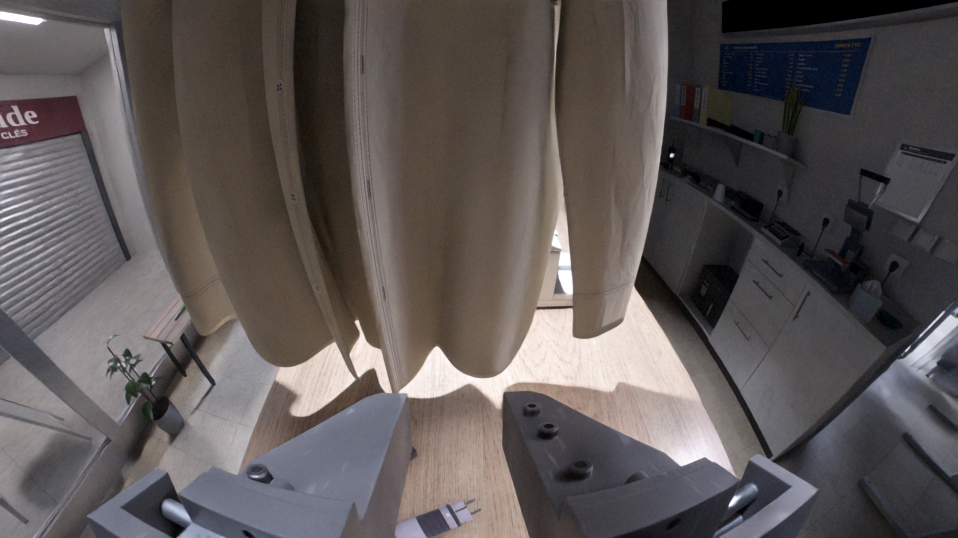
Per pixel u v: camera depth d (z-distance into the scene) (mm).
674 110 1906
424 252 276
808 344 751
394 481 73
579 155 218
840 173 692
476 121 202
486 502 290
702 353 1619
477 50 175
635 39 158
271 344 297
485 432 373
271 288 271
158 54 126
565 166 227
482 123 199
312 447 66
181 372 1293
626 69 173
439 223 276
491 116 193
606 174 223
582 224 250
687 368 1533
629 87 182
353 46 141
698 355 1609
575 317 313
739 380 1224
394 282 254
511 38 160
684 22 1514
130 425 817
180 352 1410
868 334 434
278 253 264
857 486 505
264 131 208
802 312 808
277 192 243
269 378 1462
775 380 937
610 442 70
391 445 76
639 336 515
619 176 225
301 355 329
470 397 421
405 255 254
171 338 1031
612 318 319
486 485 309
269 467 53
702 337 1712
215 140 175
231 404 1259
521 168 212
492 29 159
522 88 180
